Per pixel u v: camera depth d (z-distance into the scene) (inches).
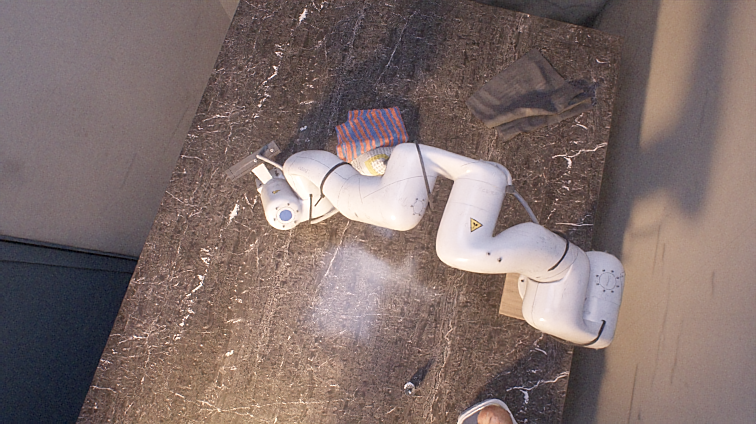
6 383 37.37
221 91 44.68
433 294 40.15
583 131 43.58
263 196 33.80
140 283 40.46
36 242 35.52
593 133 43.53
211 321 39.69
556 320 25.00
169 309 39.94
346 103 44.33
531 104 42.93
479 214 23.98
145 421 37.86
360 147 40.33
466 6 46.75
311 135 43.59
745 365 26.72
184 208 42.01
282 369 38.77
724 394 27.72
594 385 44.26
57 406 44.40
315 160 29.25
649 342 37.06
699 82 39.97
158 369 38.80
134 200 47.15
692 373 31.04
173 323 39.66
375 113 42.85
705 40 40.80
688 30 44.42
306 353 39.06
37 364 40.29
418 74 45.01
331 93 44.58
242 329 39.53
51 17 32.07
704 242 33.51
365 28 46.21
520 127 42.81
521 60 45.21
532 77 44.75
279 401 38.19
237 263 40.83
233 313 39.84
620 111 56.24
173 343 39.28
